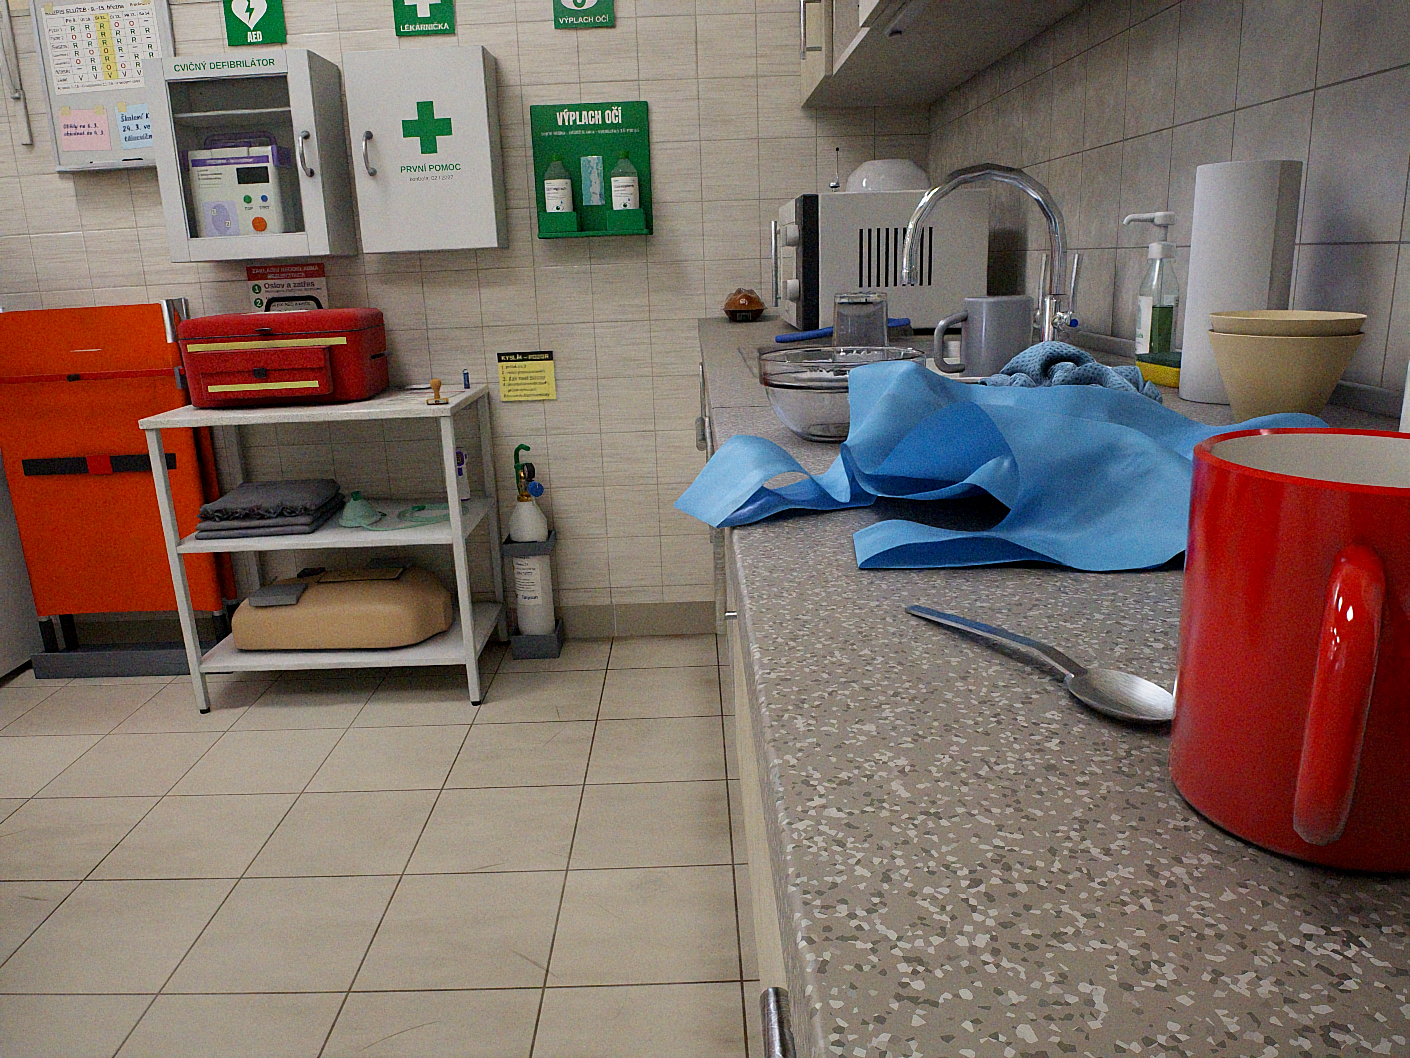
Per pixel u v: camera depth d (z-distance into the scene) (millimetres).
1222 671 241
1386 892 223
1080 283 1549
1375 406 854
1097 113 1450
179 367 2448
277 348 2258
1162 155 1256
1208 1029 186
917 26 1601
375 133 2322
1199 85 1153
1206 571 244
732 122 2471
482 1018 1399
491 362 2628
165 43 2386
